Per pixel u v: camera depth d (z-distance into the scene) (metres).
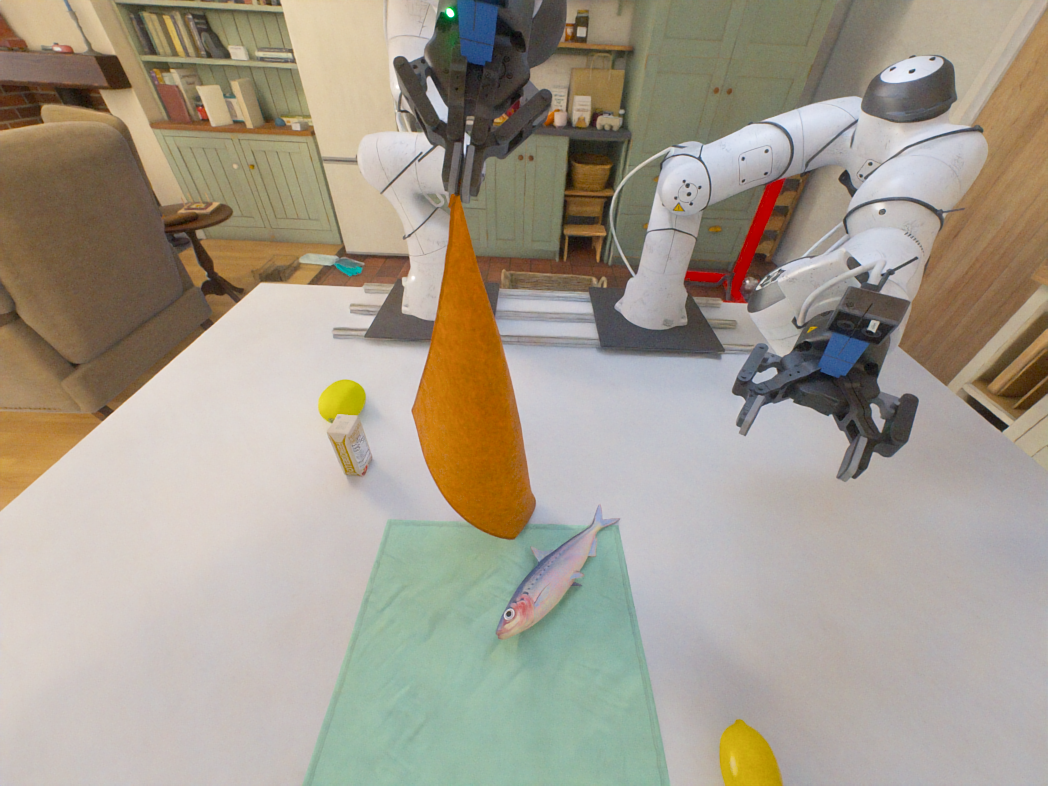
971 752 0.428
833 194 2.746
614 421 0.784
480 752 0.411
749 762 0.376
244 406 0.772
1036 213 1.649
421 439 0.538
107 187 1.453
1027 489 0.700
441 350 0.414
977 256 1.858
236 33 2.735
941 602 0.546
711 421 0.795
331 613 0.504
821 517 0.640
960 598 0.552
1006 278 1.743
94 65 2.401
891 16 2.349
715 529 0.616
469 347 0.389
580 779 0.399
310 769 0.396
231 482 0.643
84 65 2.401
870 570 0.576
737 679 0.469
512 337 0.955
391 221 2.911
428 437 0.515
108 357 1.579
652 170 2.720
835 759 0.419
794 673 0.476
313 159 2.880
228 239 3.259
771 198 2.379
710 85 2.419
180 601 0.507
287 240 3.262
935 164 0.528
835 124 0.687
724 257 3.112
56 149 1.296
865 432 0.340
